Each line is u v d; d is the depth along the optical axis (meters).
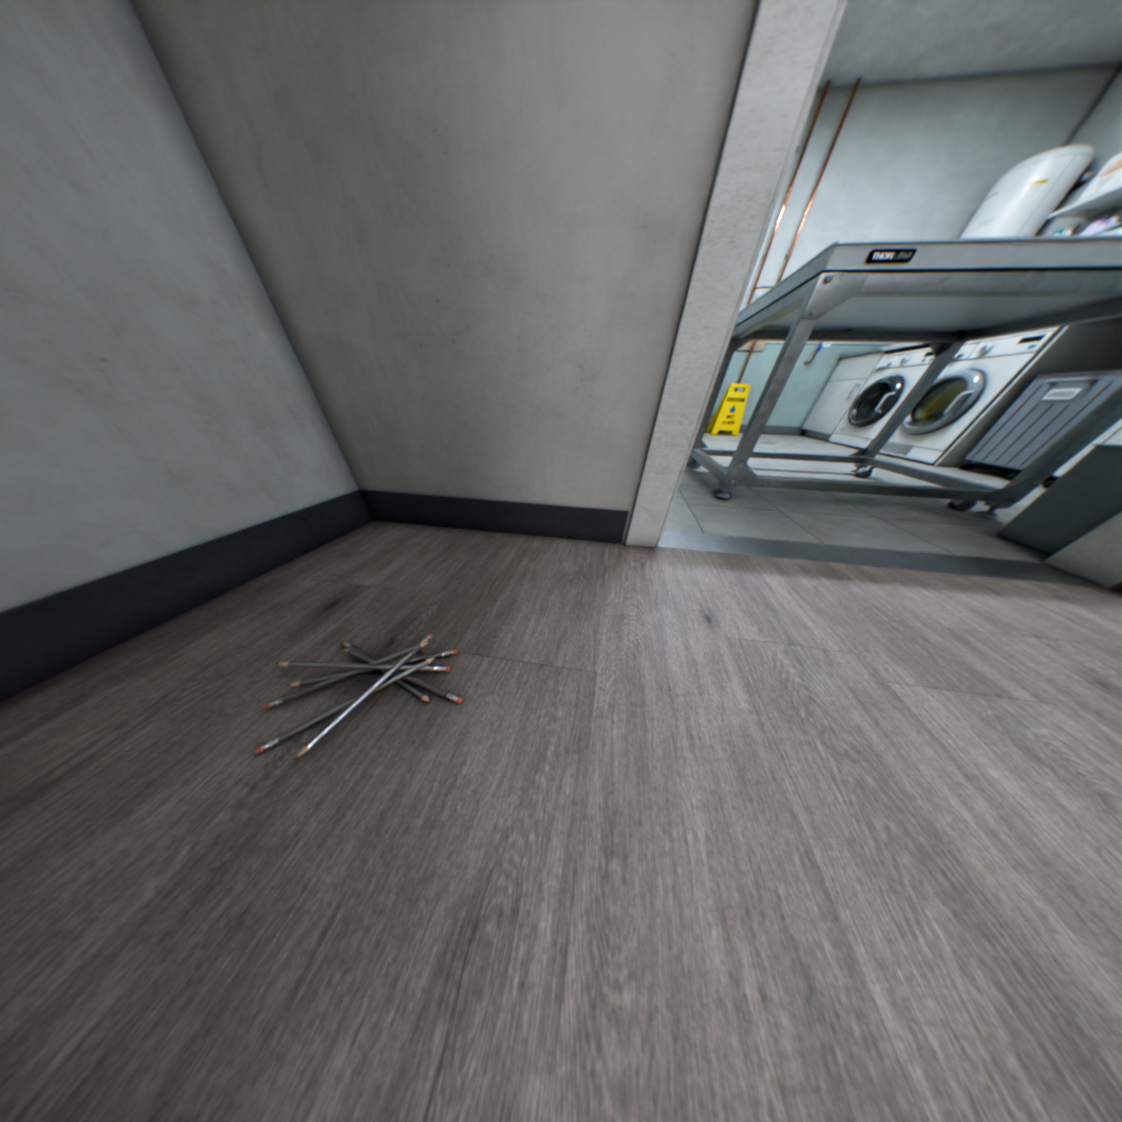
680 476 0.611
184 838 0.240
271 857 0.232
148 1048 0.164
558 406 0.559
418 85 0.349
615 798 0.273
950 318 1.025
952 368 1.870
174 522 0.450
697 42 0.305
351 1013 0.175
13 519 0.327
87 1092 0.153
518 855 0.237
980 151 2.064
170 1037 0.167
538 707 0.349
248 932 0.200
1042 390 1.475
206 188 0.423
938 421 1.851
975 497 0.972
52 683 0.358
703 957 0.196
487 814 0.259
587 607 0.518
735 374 3.116
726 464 1.726
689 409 0.520
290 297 0.510
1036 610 0.551
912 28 1.669
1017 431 1.549
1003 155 2.061
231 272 0.464
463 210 0.410
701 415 0.531
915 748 0.321
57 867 0.223
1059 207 1.979
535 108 0.347
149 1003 0.176
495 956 0.194
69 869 0.223
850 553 0.739
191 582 0.476
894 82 1.950
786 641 0.459
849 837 0.253
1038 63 1.815
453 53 0.331
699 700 0.364
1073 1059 0.169
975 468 1.851
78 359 0.349
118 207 0.357
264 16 0.334
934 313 0.976
